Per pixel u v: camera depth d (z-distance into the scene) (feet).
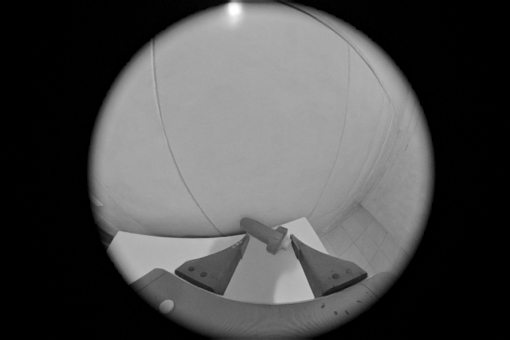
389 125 0.642
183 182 0.377
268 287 0.229
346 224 2.592
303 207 0.795
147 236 0.309
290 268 0.298
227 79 0.217
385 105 0.405
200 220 0.551
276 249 0.252
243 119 0.316
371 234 1.823
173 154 0.295
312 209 0.898
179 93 0.188
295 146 0.434
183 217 0.497
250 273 0.288
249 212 0.614
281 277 0.265
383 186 2.015
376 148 0.790
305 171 0.544
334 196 0.938
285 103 0.314
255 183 0.491
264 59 0.195
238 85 0.240
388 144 1.002
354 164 0.725
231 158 0.387
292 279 0.250
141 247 0.228
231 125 0.316
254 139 0.370
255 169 0.446
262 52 0.176
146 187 0.306
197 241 0.400
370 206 2.617
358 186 1.228
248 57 0.182
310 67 0.227
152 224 0.458
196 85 0.196
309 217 1.014
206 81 0.200
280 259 0.345
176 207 0.438
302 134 0.408
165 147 0.267
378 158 1.044
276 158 0.444
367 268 0.986
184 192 0.403
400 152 1.207
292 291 0.201
